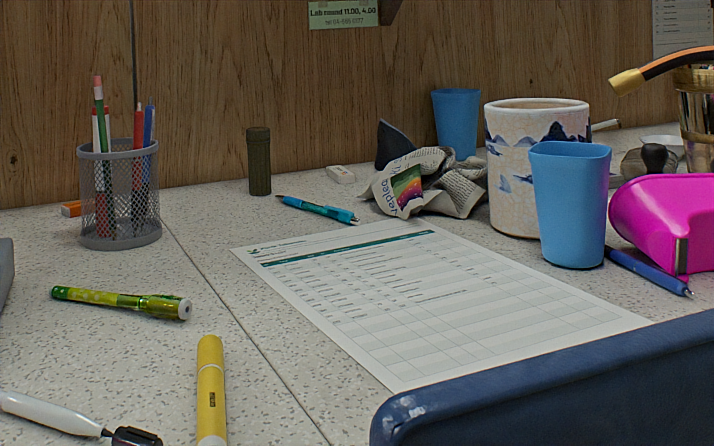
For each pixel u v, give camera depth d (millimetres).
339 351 474
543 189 603
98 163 689
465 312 525
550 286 566
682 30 1260
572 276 585
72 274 633
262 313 537
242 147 965
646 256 623
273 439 381
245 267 634
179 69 931
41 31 868
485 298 548
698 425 343
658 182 623
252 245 689
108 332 515
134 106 936
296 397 423
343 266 626
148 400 423
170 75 927
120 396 429
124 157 689
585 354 322
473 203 744
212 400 392
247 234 725
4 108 854
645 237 583
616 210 632
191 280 608
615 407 321
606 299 539
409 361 456
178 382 443
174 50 928
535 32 1143
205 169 947
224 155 956
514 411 301
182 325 522
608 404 319
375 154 1040
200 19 940
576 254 594
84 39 886
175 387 437
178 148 933
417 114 1065
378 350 472
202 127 944
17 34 858
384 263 630
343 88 1019
